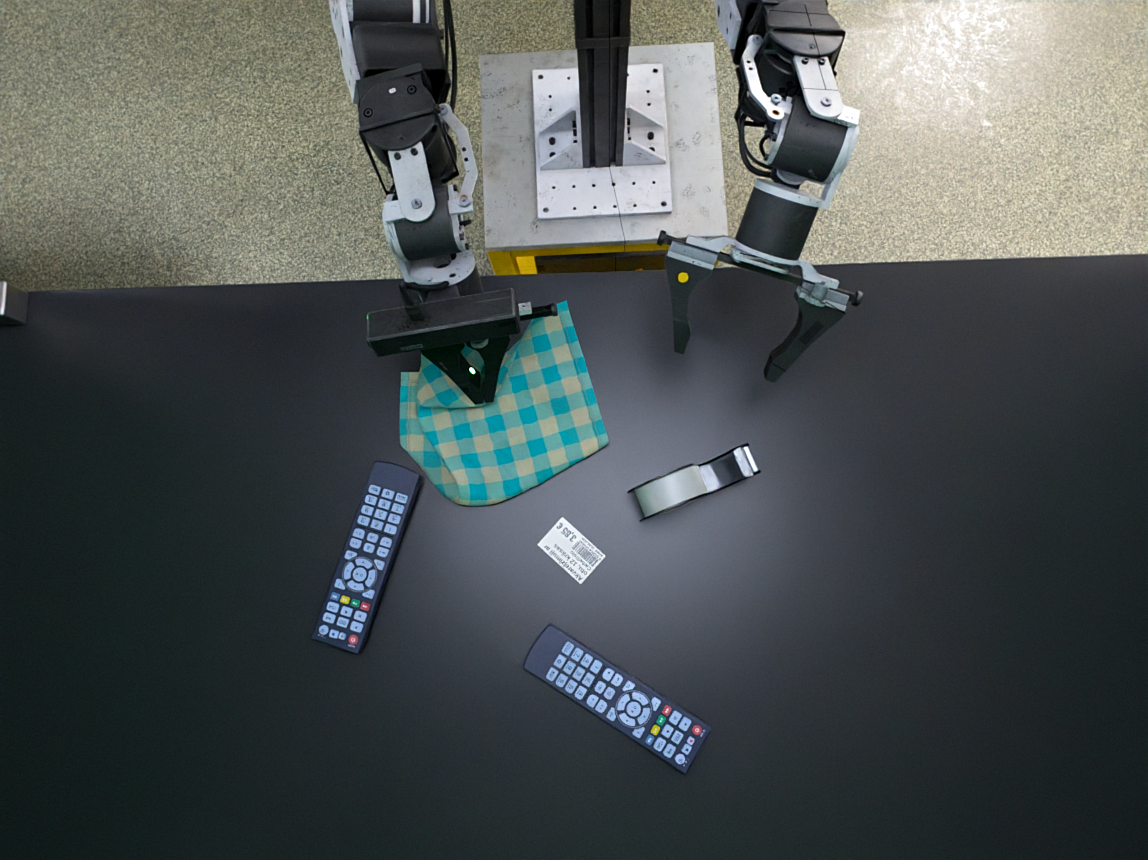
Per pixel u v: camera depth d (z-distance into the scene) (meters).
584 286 0.872
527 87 1.282
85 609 0.830
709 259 0.699
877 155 1.754
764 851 0.781
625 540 0.829
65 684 0.819
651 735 0.780
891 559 0.821
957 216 1.729
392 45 0.691
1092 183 1.734
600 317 0.866
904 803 0.785
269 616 0.825
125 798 0.801
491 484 0.825
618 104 1.079
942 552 0.821
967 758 0.790
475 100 1.793
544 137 1.250
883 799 0.786
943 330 0.856
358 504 0.841
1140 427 0.836
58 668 0.821
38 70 1.826
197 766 0.804
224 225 1.760
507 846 0.786
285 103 1.801
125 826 0.797
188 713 0.812
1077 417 0.839
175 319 0.876
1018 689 0.799
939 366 0.850
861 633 0.810
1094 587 0.813
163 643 0.823
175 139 1.794
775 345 0.857
